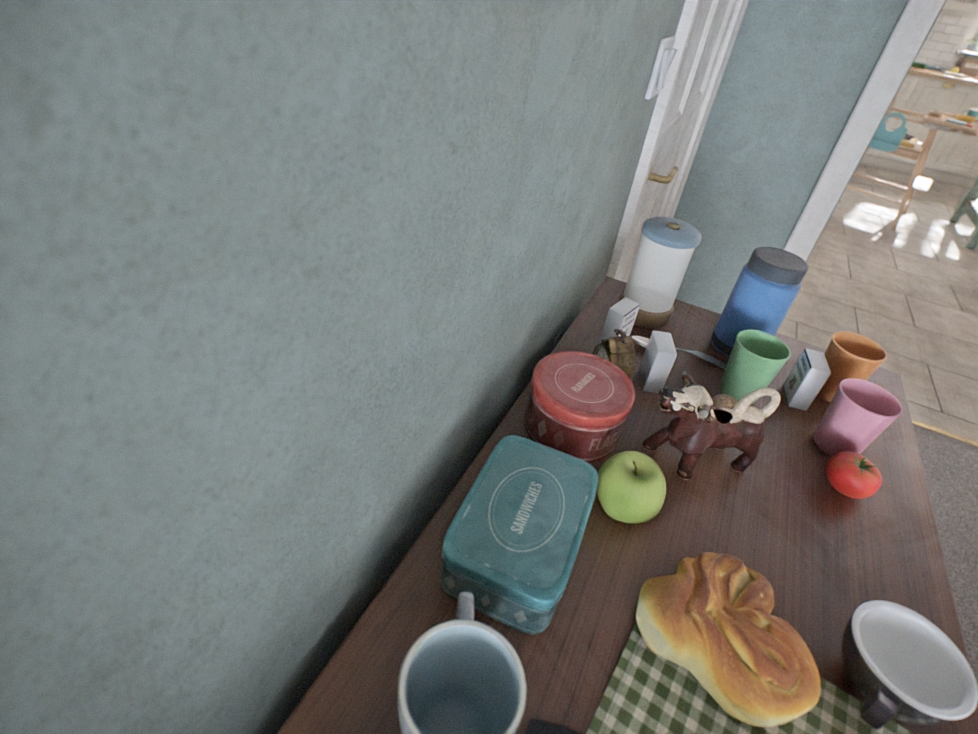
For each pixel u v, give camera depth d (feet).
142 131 0.581
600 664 1.551
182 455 0.807
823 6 5.646
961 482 6.524
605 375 2.218
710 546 1.918
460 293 1.560
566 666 1.535
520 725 1.405
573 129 1.961
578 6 1.573
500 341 2.110
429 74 1.023
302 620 1.402
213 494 0.903
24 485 0.606
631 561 1.831
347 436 1.256
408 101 0.994
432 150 1.133
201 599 0.979
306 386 1.033
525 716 1.423
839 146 6.119
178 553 0.878
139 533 0.787
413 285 1.278
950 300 10.635
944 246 13.052
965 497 6.329
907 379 8.190
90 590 0.744
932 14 5.277
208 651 1.061
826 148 6.253
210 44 0.614
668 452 2.267
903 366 8.472
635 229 4.838
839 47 5.753
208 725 1.165
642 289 2.920
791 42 5.912
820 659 1.640
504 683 1.284
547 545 1.609
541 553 1.585
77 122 0.523
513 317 2.152
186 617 0.959
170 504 0.822
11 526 0.610
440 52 1.029
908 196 13.157
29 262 0.529
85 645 0.772
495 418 2.498
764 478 2.214
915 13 5.319
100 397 0.651
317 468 1.185
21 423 0.579
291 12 0.696
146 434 0.733
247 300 0.812
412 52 0.952
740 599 1.601
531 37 1.365
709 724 1.452
